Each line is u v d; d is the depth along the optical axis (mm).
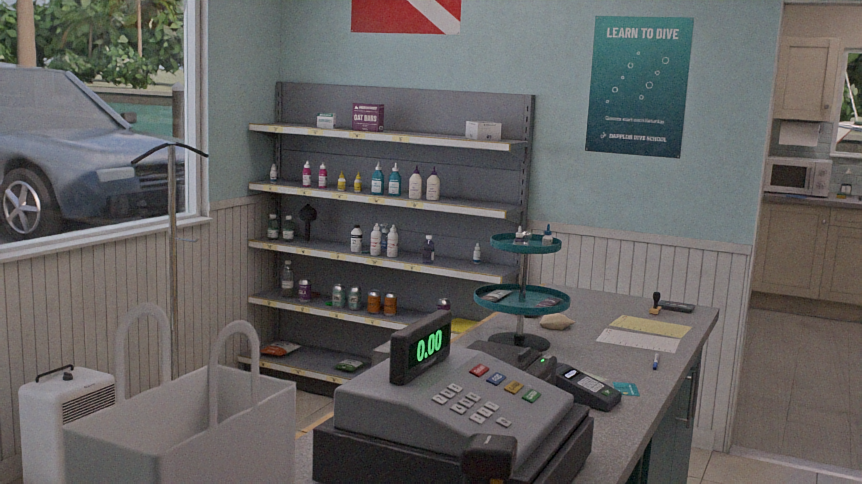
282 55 4662
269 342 4865
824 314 6524
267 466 1099
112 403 3305
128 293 3862
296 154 4665
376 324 4322
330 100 4519
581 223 4103
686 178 3861
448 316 1610
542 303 2261
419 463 1384
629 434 1763
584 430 1548
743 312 3851
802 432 4275
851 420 4462
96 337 3722
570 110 4036
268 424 1089
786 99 6549
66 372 3225
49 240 3486
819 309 6534
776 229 6519
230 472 1028
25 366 3395
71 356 3605
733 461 3905
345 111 4491
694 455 3950
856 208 6215
